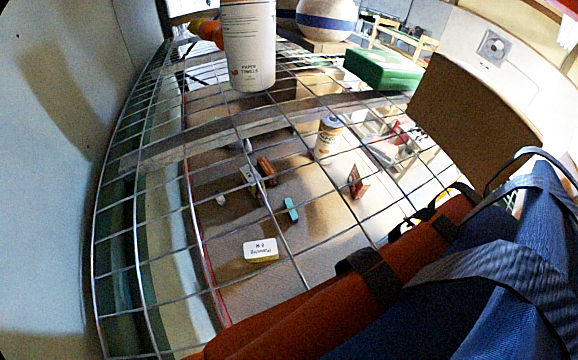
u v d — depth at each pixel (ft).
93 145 0.933
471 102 0.815
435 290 0.262
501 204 1.258
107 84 1.156
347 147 3.734
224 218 2.707
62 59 0.474
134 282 0.680
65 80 0.558
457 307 0.229
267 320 0.513
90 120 0.903
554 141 3.655
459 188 0.605
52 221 0.435
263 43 1.071
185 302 1.600
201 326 1.620
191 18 3.354
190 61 1.927
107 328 0.418
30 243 0.257
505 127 0.645
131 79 1.740
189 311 1.572
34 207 0.327
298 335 0.323
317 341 0.314
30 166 0.323
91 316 0.453
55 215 0.466
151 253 1.416
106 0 0.793
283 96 3.503
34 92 0.299
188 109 4.278
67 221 0.549
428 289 0.270
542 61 2.782
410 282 0.253
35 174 0.357
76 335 0.294
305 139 3.777
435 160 8.349
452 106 0.964
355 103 1.492
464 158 0.998
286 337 0.322
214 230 2.584
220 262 2.330
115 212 0.788
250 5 0.807
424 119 1.237
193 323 1.501
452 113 0.984
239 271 2.289
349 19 1.748
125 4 1.263
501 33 4.183
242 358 0.292
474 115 0.828
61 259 0.424
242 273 2.278
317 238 2.636
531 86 4.036
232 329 0.494
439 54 0.877
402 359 0.190
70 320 0.311
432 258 0.429
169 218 2.176
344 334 0.326
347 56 1.683
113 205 0.764
